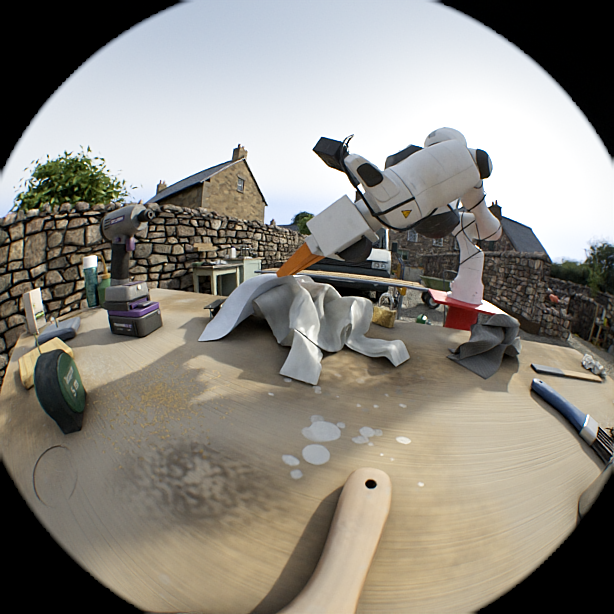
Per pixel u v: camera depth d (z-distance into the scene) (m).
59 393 0.061
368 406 0.182
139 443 0.100
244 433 0.141
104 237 0.226
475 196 0.451
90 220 1.050
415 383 0.217
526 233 7.489
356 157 0.175
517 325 0.226
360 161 0.177
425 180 0.178
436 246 16.565
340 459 0.123
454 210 0.256
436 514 0.065
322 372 0.241
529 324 2.603
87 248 1.117
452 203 0.254
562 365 0.185
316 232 0.265
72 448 0.052
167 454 0.102
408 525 0.063
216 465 0.106
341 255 0.272
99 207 1.097
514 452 0.084
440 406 0.172
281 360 0.264
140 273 1.957
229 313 0.383
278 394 0.196
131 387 0.160
